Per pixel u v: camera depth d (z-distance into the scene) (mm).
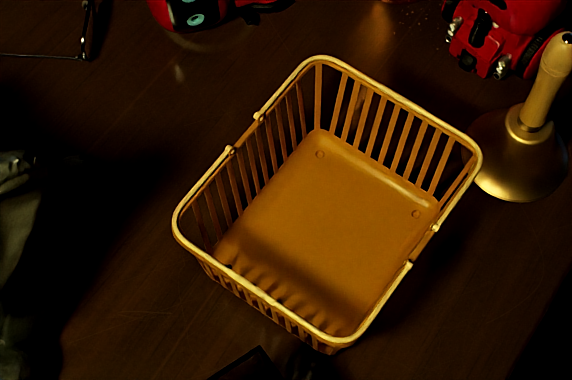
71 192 682
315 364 645
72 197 686
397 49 764
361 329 570
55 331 651
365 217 692
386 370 645
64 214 691
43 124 724
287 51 760
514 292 673
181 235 594
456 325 660
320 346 645
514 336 658
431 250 685
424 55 762
